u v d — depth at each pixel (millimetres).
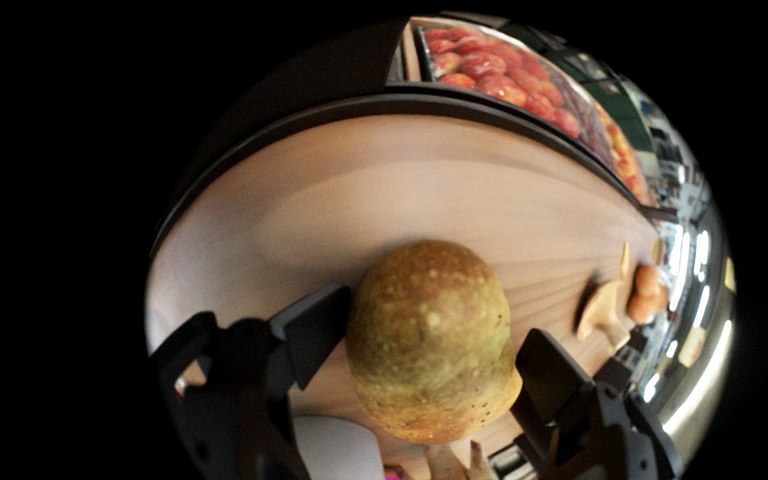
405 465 174
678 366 2643
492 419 82
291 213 55
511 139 73
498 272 105
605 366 369
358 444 97
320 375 89
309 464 62
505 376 64
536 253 111
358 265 76
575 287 147
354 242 72
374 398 50
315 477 56
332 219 64
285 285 66
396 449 148
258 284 59
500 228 94
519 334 136
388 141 57
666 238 2807
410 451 158
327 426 94
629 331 465
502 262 104
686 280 3751
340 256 72
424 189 73
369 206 68
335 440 88
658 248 826
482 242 94
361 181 62
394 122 53
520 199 91
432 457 142
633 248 206
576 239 123
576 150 74
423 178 71
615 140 219
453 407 54
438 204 78
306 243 63
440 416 55
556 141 69
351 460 81
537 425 107
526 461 2038
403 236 79
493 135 69
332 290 55
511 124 61
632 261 221
